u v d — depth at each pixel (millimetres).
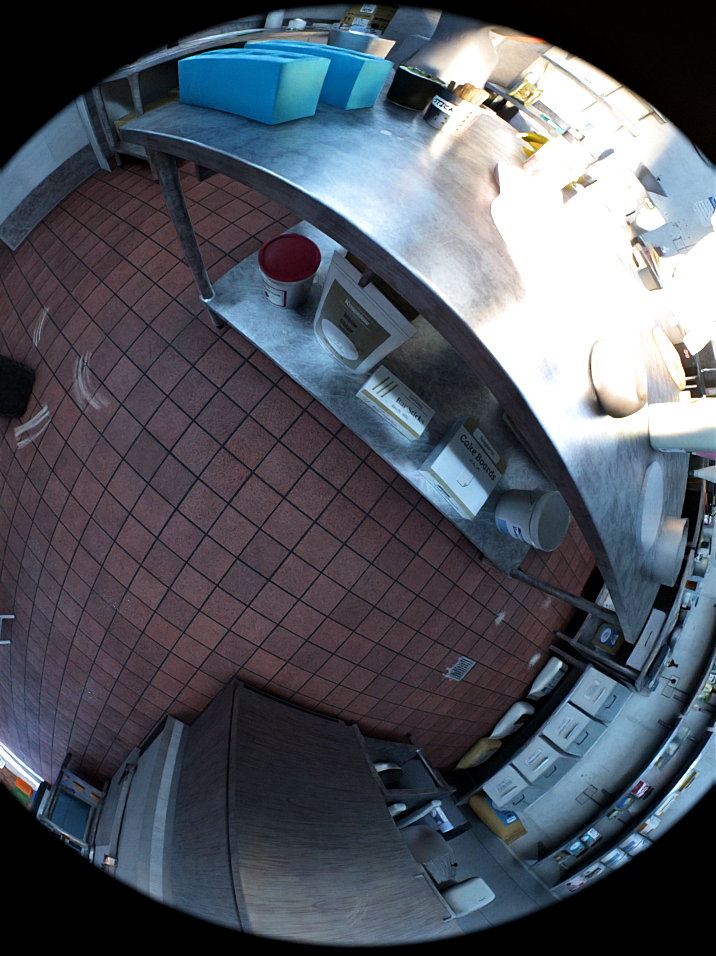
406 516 1206
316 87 97
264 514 1035
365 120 170
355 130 169
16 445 637
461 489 917
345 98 136
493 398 1027
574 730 994
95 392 792
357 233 191
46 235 470
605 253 305
